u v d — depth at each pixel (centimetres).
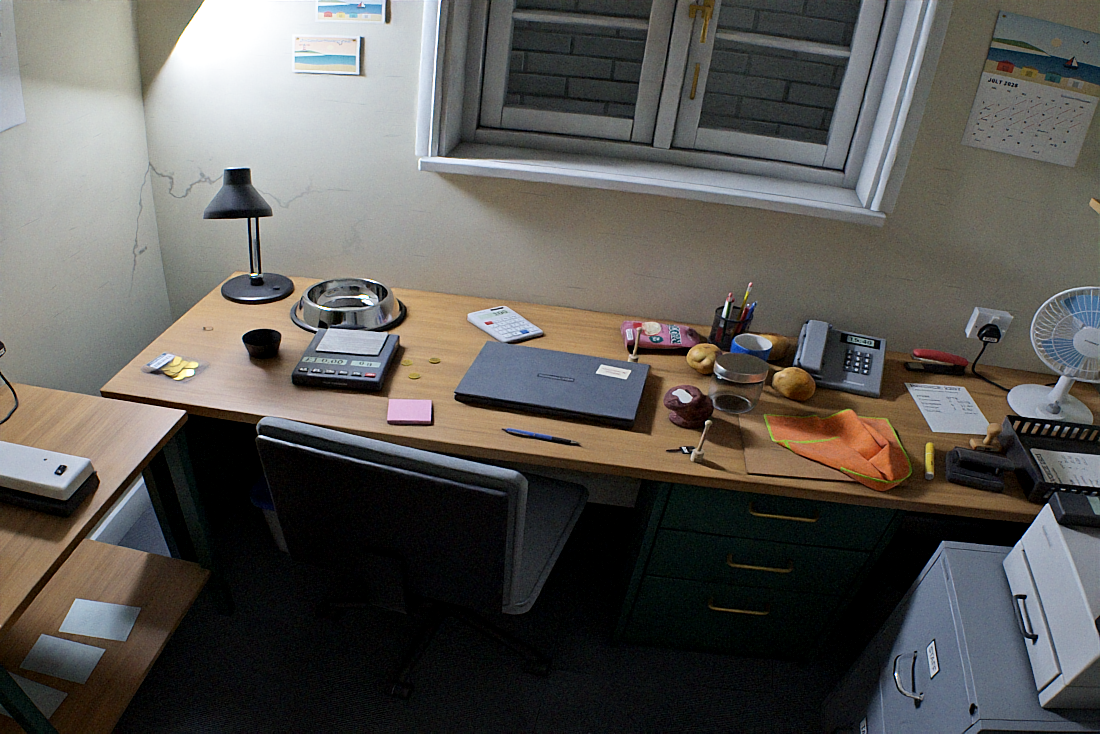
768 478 155.3
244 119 186.4
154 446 148.7
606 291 204.5
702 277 198.3
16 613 111.2
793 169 190.8
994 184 171.0
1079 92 152.9
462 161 184.4
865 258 188.4
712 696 189.5
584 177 181.8
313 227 203.7
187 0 167.3
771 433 167.0
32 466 130.6
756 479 154.8
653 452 159.9
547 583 217.2
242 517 231.6
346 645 195.5
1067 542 121.6
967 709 115.3
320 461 132.9
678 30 173.0
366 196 196.3
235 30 171.5
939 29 149.8
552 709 183.8
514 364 178.8
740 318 190.7
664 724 181.6
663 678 193.8
